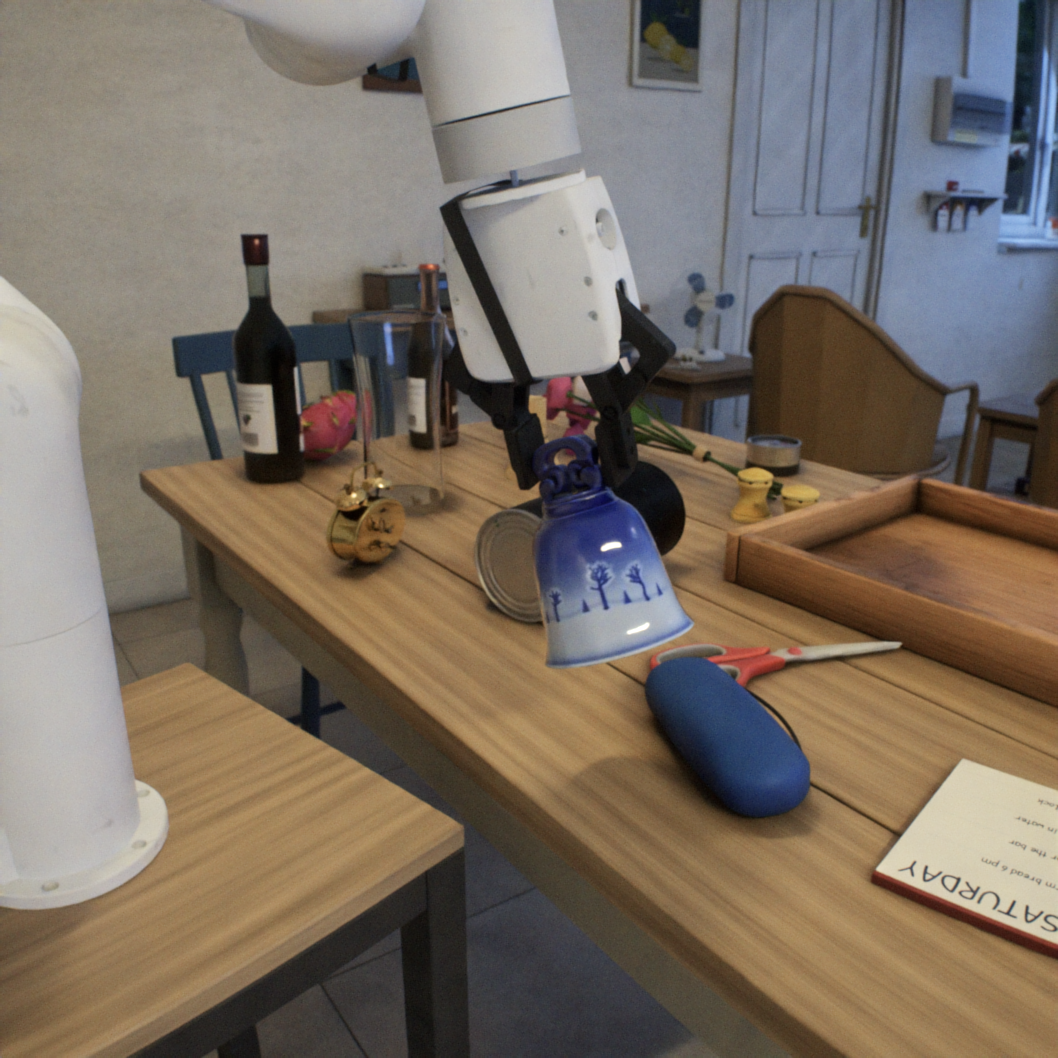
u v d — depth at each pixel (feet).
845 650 2.533
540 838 1.944
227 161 8.179
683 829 1.851
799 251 12.396
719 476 4.164
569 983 4.672
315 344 6.048
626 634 1.775
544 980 4.689
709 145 10.984
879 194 12.898
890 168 12.769
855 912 1.637
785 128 11.674
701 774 1.954
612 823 1.866
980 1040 1.361
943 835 1.804
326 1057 4.231
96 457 8.274
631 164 10.470
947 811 1.875
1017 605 2.773
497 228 1.675
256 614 3.802
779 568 2.862
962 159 13.553
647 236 10.864
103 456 8.304
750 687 2.384
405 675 2.428
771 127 11.547
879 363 8.278
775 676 2.440
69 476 1.590
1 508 1.515
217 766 2.171
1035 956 1.520
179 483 4.002
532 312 1.720
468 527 3.508
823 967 1.518
